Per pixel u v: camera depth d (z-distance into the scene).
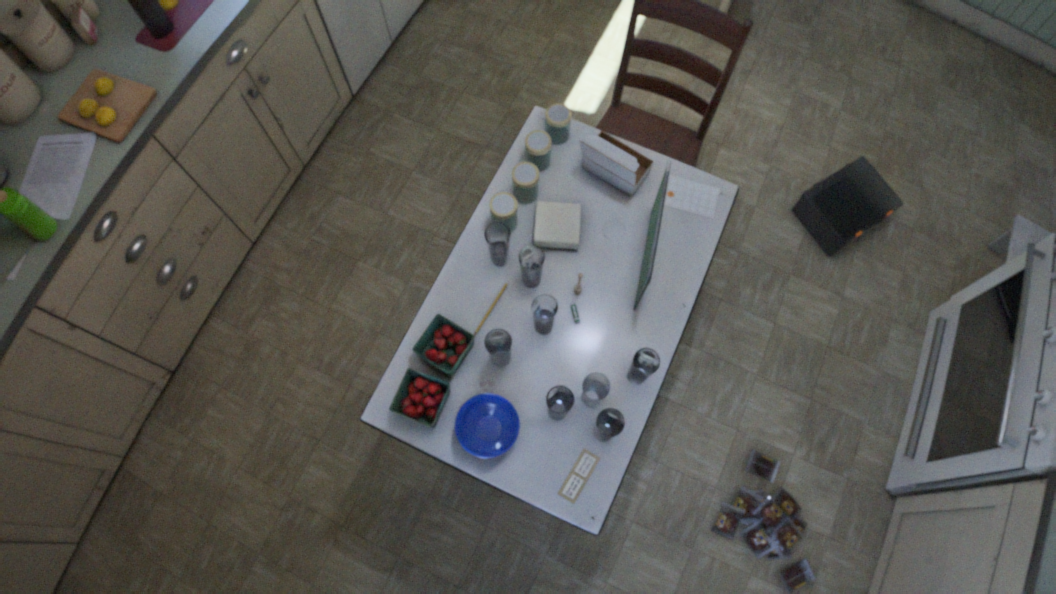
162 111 1.614
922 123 2.651
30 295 1.429
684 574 2.045
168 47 1.676
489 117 2.658
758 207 2.503
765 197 2.519
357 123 2.658
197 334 2.345
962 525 1.593
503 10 2.867
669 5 1.724
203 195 1.971
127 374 1.962
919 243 2.447
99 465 1.968
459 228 2.481
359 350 2.319
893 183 2.543
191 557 2.068
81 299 1.640
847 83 2.722
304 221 2.501
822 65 2.756
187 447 2.199
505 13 2.860
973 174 2.562
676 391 2.256
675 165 1.695
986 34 2.823
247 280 2.418
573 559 2.068
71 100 1.605
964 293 2.047
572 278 1.587
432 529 2.105
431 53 2.782
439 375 1.507
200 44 1.678
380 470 2.172
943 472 1.739
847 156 2.587
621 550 2.075
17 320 1.415
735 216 2.490
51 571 1.887
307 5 2.036
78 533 1.970
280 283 2.412
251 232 2.315
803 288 2.384
